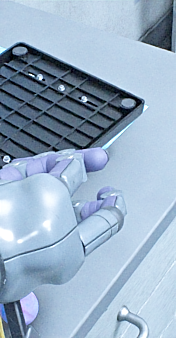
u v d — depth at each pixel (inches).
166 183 33.32
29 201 20.56
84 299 29.08
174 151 34.76
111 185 33.39
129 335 35.77
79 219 25.16
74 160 23.48
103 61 39.96
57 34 41.95
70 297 29.18
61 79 34.58
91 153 24.40
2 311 27.66
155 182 33.40
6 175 23.97
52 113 33.07
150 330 38.41
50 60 35.71
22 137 32.04
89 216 23.34
